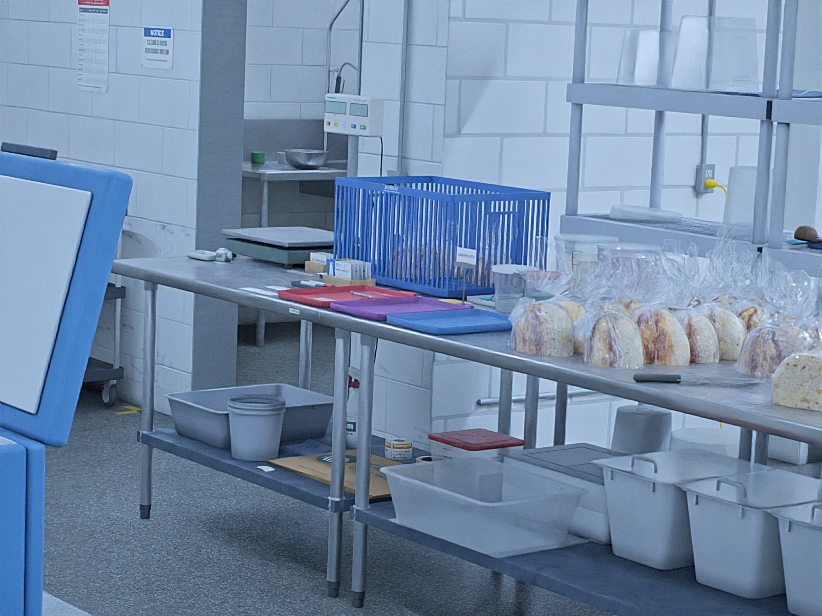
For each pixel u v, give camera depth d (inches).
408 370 301.28
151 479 282.29
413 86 296.78
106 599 244.19
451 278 252.24
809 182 330.35
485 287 255.84
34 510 99.36
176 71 346.38
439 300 244.95
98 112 367.41
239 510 289.68
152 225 355.08
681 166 321.01
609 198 312.83
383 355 305.79
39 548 99.81
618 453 246.31
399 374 303.01
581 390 313.65
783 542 206.38
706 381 202.53
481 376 302.29
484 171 297.35
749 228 269.51
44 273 101.85
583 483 232.93
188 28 342.75
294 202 460.79
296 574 258.34
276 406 265.44
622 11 309.21
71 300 99.93
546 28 300.70
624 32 310.04
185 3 343.05
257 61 449.86
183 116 345.42
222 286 255.62
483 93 295.21
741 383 202.24
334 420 245.98
